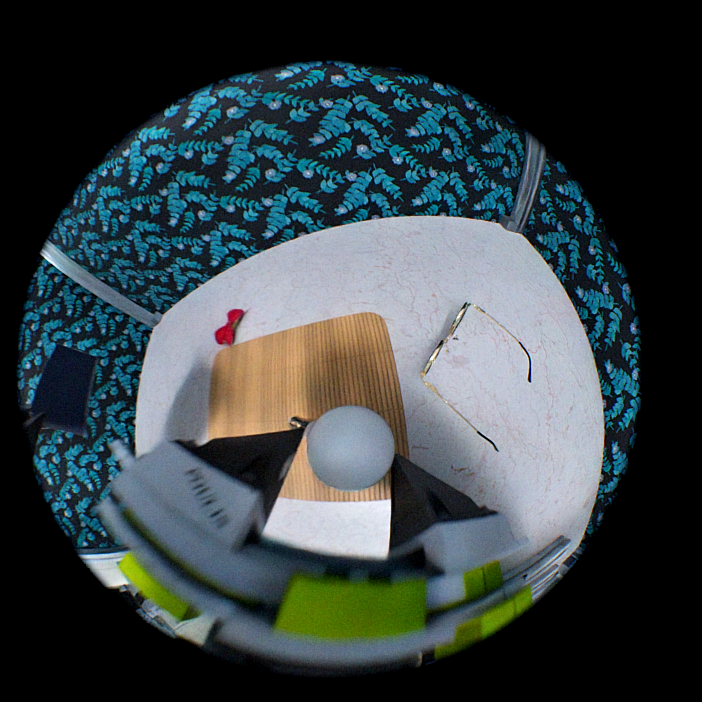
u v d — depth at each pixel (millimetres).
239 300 336
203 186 163
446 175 162
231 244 334
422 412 188
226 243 327
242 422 243
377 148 139
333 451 77
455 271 225
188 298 442
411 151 131
